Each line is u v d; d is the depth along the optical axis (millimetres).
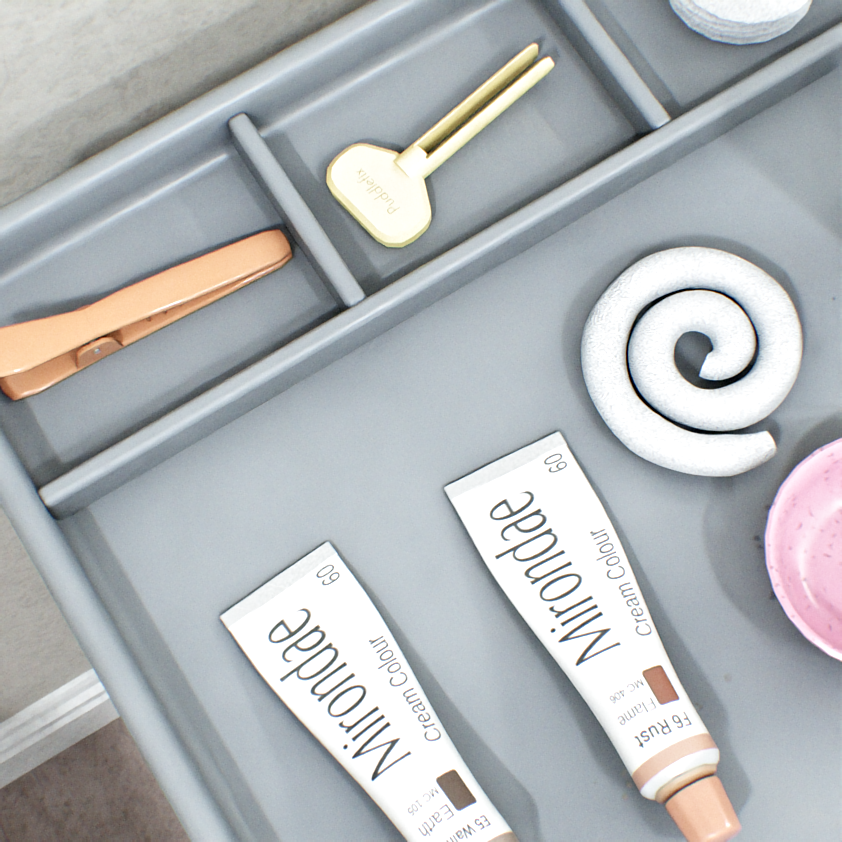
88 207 689
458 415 670
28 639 1308
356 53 702
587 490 654
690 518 654
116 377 680
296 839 624
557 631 628
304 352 659
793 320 661
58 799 1513
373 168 693
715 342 663
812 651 637
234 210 699
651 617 643
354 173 693
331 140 707
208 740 636
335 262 670
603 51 693
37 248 692
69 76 776
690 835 597
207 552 657
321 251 672
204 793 609
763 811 621
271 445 669
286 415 672
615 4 721
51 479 668
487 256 673
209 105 687
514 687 638
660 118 683
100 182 681
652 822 621
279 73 690
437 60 716
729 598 644
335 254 671
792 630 640
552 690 637
